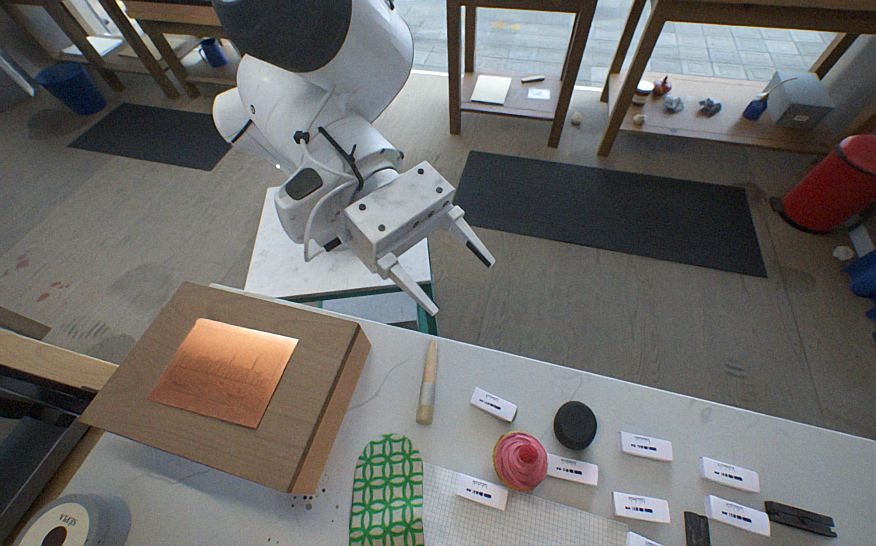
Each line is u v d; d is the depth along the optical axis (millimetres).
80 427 547
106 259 1765
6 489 490
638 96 1922
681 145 2036
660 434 459
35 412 521
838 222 1583
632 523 410
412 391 503
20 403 482
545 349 1413
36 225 1917
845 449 441
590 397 488
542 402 487
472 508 424
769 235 1666
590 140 2096
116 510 421
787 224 1696
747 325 1430
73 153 2250
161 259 1749
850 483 422
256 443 397
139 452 476
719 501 408
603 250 1662
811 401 1265
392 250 313
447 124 2241
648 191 1846
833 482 423
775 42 2603
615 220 1750
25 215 1962
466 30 2042
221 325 478
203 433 405
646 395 486
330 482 447
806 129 1792
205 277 1678
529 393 495
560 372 509
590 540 403
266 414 413
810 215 1607
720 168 1921
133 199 1993
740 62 2479
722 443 451
